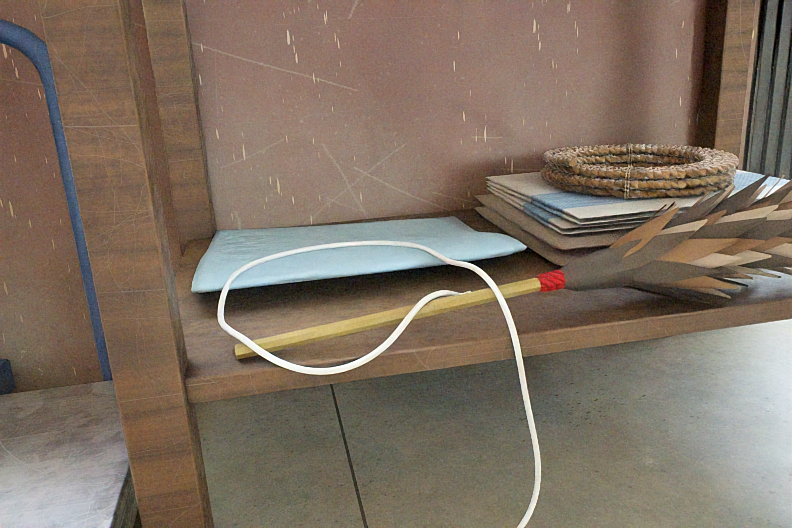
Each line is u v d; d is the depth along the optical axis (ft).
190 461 1.411
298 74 2.545
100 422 2.047
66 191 2.190
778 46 3.088
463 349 1.505
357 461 2.144
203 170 2.435
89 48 1.150
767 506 1.842
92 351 2.688
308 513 1.911
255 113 2.554
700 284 1.584
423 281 1.916
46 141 2.433
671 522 1.800
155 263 1.277
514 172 2.838
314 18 2.500
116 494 1.696
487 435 2.251
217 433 2.350
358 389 2.608
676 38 2.814
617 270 1.570
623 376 2.602
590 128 2.851
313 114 2.599
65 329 2.641
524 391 1.546
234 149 2.576
